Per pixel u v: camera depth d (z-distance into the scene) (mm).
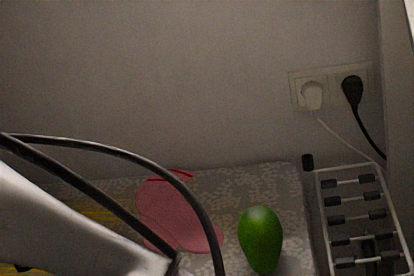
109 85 1037
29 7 986
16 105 1041
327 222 894
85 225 403
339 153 1100
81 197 1006
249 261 781
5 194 392
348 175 1117
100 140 1070
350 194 1131
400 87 953
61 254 399
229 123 1070
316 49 1034
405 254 799
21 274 806
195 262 821
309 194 1126
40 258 399
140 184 1032
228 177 1027
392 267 1084
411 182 1012
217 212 934
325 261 1181
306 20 1017
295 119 1074
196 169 1097
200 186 1009
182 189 435
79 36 1006
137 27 1006
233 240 862
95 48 1014
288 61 1038
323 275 1193
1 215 386
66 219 401
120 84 1037
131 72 1031
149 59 1025
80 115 1052
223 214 927
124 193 1009
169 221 911
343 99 1056
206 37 1018
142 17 1001
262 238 776
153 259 395
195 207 428
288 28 1020
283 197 953
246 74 1042
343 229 1157
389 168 1000
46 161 336
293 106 1056
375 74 1054
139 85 1039
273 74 1044
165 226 895
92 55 1018
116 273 397
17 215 390
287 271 784
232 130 1074
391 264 1094
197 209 427
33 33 1001
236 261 816
